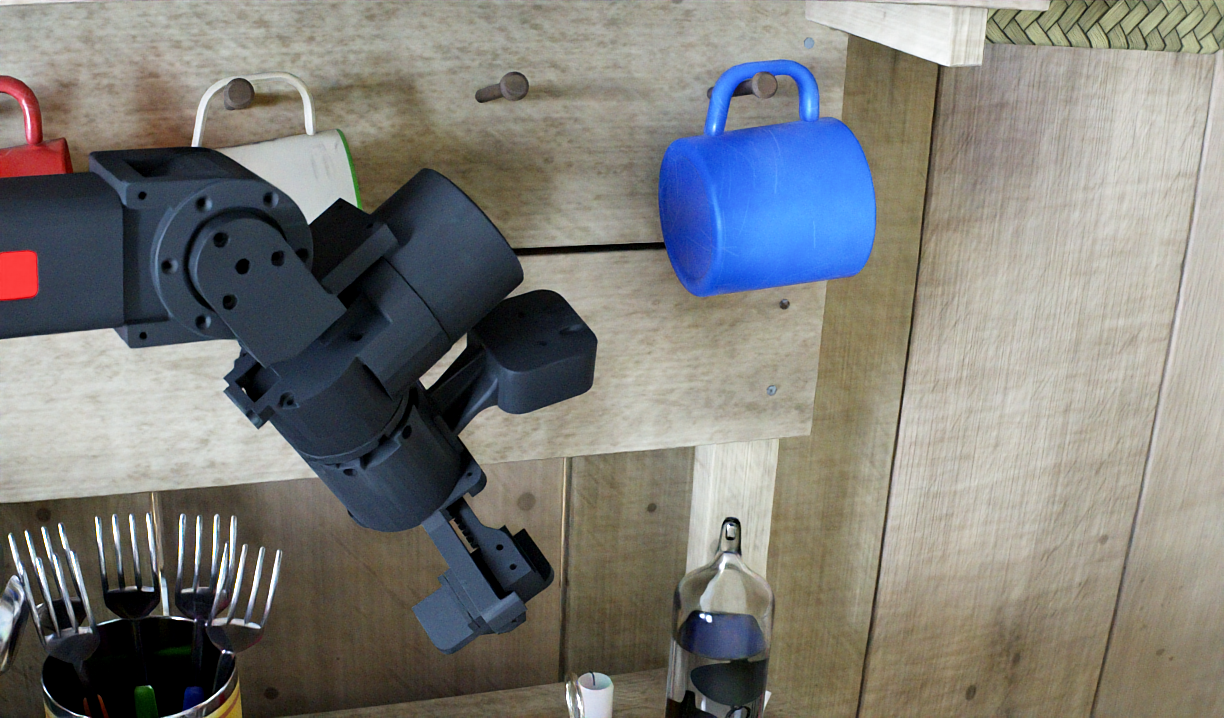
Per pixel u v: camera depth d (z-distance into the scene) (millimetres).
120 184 479
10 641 660
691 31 772
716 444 892
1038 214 1019
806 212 720
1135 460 1136
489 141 758
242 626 720
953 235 1002
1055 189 1016
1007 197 1005
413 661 985
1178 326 1100
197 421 761
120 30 677
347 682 974
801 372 871
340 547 936
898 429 1051
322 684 968
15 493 741
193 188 487
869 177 730
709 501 907
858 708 1137
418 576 962
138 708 762
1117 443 1122
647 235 807
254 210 503
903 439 1050
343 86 723
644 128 784
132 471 759
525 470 959
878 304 1000
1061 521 1132
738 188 710
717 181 708
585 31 754
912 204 980
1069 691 1208
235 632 721
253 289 501
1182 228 1068
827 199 723
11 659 670
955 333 1032
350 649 965
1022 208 1013
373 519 611
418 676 990
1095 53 987
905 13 681
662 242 827
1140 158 1031
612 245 816
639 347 830
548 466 964
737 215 709
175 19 684
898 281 999
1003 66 966
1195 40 861
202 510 896
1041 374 1071
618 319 820
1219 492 1183
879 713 1142
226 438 770
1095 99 1000
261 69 707
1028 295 1041
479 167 762
